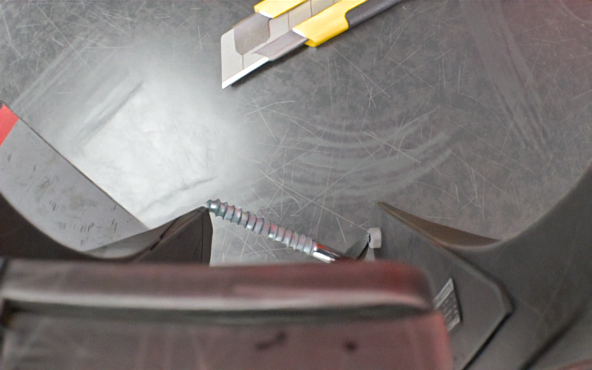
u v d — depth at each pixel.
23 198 0.908
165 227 0.112
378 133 0.261
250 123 0.260
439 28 0.259
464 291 0.075
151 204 0.261
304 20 0.246
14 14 0.255
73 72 0.257
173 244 0.107
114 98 0.258
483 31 0.260
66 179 0.908
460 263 0.076
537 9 0.259
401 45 0.259
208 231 0.147
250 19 0.244
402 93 0.260
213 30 0.258
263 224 0.143
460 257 0.079
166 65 0.258
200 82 0.259
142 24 0.257
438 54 0.260
